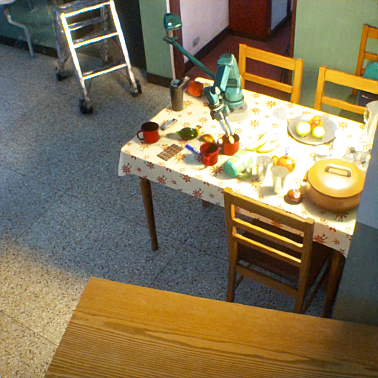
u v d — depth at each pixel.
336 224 2.224
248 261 2.505
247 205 2.145
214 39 4.792
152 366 1.563
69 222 3.375
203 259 3.108
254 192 2.387
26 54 5.000
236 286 2.724
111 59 4.697
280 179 2.306
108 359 1.586
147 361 1.576
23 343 2.756
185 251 3.158
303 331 1.619
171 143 2.665
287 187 2.399
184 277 3.023
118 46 4.162
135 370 1.556
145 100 4.297
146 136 2.639
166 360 1.575
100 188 3.584
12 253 3.212
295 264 2.261
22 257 3.186
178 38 4.103
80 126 4.098
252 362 1.555
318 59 3.513
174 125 2.769
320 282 2.705
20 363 2.670
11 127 4.150
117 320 1.685
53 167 3.768
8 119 4.233
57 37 4.194
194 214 3.368
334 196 2.191
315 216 2.264
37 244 3.255
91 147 3.904
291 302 2.860
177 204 3.438
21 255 3.197
